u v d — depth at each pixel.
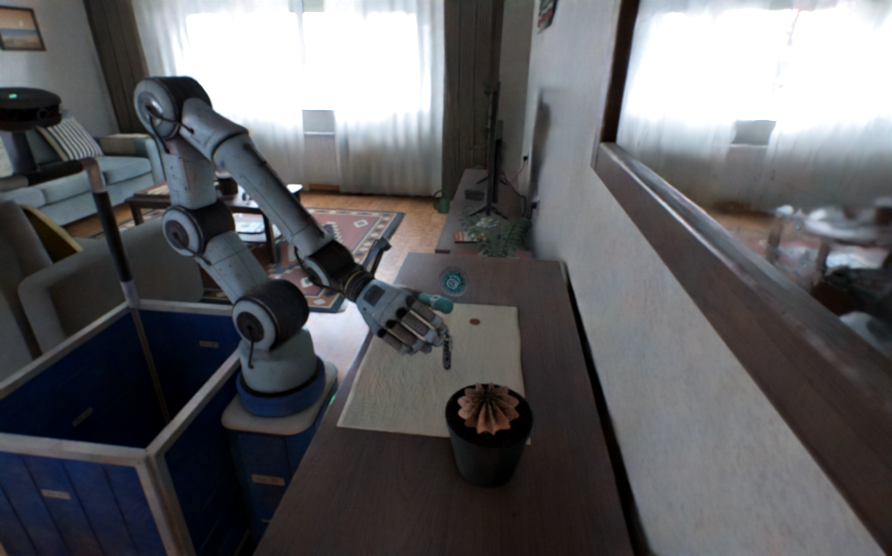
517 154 4.709
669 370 0.531
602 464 0.659
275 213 0.854
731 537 0.379
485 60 4.118
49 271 1.750
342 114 4.635
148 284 2.153
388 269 3.234
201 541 1.030
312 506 0.594
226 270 0.966
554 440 0.700
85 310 1.827
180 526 0.948
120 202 4.270
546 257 1.863
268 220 3.158
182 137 0.900
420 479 0.633
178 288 2.360
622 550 0.544
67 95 4.636
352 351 2.332
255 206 3.103
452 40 4.087
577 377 0.838
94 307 1.868
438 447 0.685
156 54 4.609
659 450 0.545
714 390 0.423
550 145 1.992
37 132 4.085
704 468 0.432
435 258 1.329
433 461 0.662
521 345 0.930
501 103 4.528
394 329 0.758
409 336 0.758
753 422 0.359
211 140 0.841
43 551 1.026
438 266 1.279
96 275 1.870
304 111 4.831
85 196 3.899
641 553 0.581
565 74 1.642
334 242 0.878
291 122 4.732
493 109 2.313
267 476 1.051
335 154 4.836
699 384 0.454
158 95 0.835
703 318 0.454
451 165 4.551
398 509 0.591
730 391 0.395
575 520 0.579
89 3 4.428
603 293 0.869
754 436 0.356
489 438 0.581
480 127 4.356
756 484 0.349
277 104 4.676
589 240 1.031
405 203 4.695
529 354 0.902
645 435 0.595
